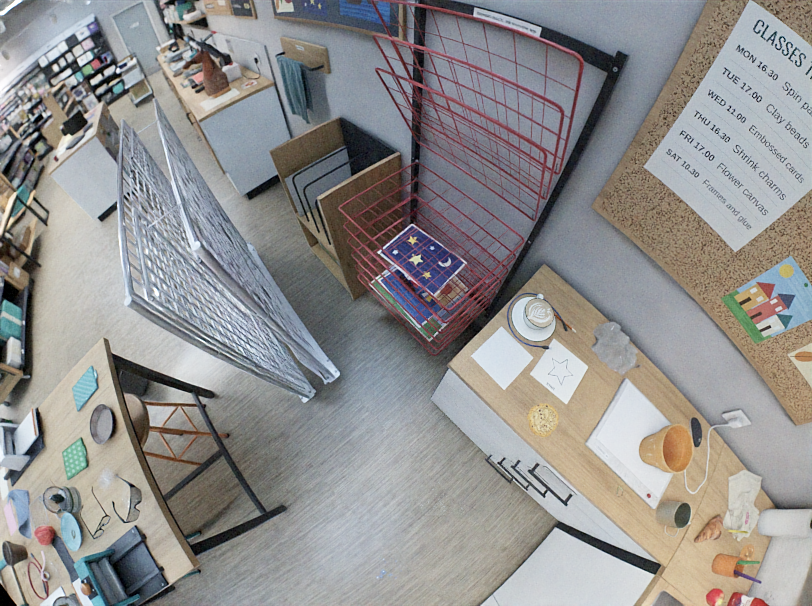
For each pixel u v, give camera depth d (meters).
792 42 0.136
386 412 1.574
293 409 1.550
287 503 1.288
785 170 0.264
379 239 1.618
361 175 1.166
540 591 0.824
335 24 0.919
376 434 1.513
